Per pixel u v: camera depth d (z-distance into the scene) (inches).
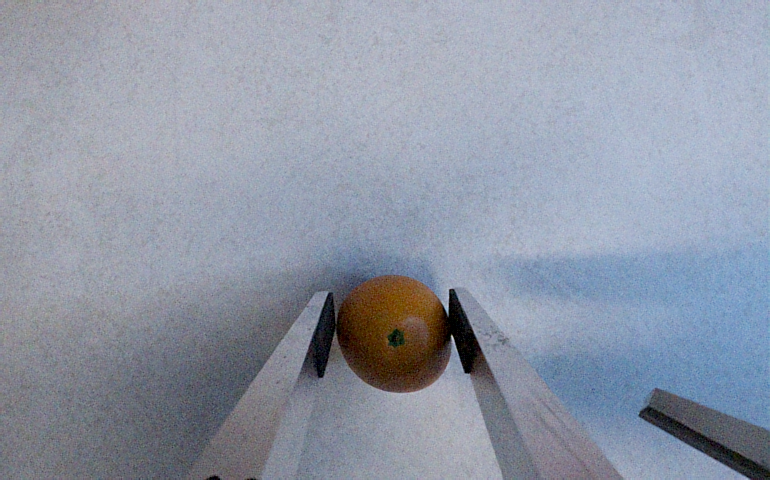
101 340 6.64
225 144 6.94
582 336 6.51
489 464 6.33
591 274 6.60
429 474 6.33
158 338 6.63
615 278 6.59
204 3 7.22
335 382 6.50
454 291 5.42
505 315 6.56
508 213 6.73
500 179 6.79
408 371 4.59
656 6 7.06
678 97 6.88
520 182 6.78
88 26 7.21
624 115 6.87
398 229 6.74
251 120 6.98
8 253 6.82
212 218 6.81
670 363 6.44
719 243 6.62
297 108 6.99
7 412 6.55
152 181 6.90
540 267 6.63
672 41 6.99
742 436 2.87
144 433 6.48
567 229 6.69
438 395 6.45
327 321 4.97
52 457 6.46
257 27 7.15
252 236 6.77
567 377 6.45
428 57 7.04
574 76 6.95
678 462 6.29
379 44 7.08
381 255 6.70
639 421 6.36
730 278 6.56
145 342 6.62
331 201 6.81
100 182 6.91
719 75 6.91
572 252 6.65
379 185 6.82
